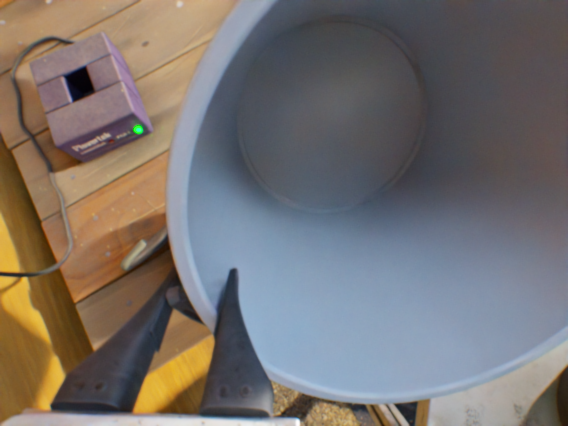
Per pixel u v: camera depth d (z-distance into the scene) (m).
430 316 0.282
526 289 0.254
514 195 0.285
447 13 0.261
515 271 0.266
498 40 0.250
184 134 0.142
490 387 0.468
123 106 0.484
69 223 0.526
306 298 0.289
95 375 0.145
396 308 0.296
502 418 0.459
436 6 0.259
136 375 0.153
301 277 0.310
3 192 0.579
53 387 0.457
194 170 0.164
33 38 0.606
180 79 0.569
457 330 0.265
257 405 0.135
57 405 0.139
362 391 0.230
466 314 0.271
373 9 0.307
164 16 0.598
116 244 0.513
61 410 0.141
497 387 0.467
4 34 0.612
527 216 0.272
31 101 0.577
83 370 0.147
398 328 0.279
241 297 0.225
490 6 0.225
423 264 0.325
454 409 0.465
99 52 0.506
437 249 0.327
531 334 0.236
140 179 0.534
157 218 0.518
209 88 0.136
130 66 0.580
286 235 0.358
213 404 0.135
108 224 0.521
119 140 0.524
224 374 0.145
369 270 0.339
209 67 0.133
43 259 0.580
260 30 0.162
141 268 0.503
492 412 0.461
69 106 0.489
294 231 0.375
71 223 0.525
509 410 0.460
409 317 0.286
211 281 0.192
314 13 0.299
